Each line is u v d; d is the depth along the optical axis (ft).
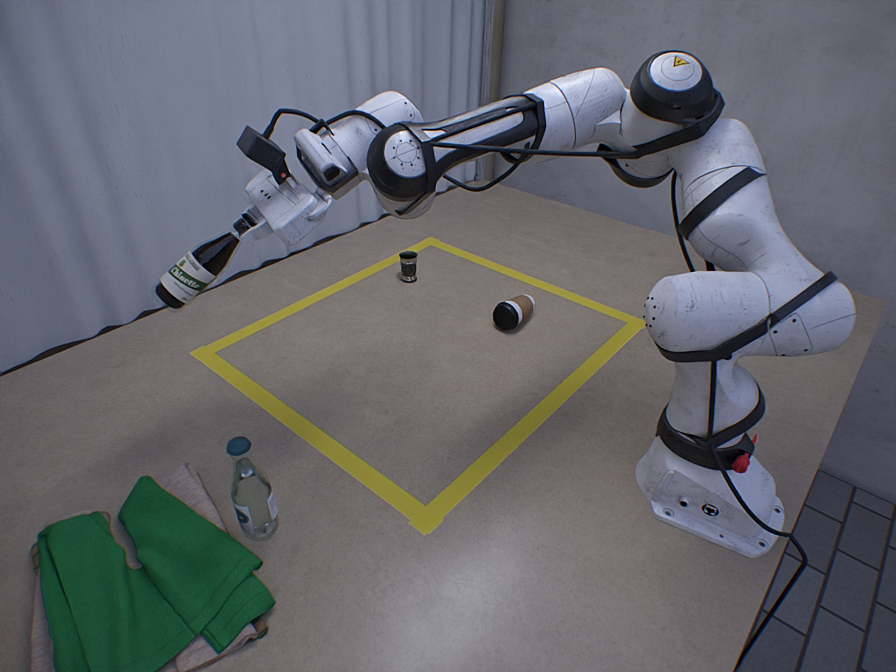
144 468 3.086
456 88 6.051
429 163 2.407
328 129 2.724
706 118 2.534
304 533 2.768
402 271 4.749
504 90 7.090
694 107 2.503
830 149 5.184
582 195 7.027
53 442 3.231
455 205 6.175
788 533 2.735
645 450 3.257
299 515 2.853
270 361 3.873
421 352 3.986
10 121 3.251
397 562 2.649
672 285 2.329
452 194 6.436
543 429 3.382
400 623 2.415
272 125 2.586
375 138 2.463
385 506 2.907
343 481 3.035
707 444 2.601
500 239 5.499
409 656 2.306
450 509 2.898
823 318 2.250
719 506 2.732
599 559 2.680
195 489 2.818
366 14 4.771
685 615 2.466
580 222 5.860
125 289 4.132
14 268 3.590
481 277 4.879
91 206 3.732
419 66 5.478
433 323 4.287
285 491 2.974
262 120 4.430
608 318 4.385
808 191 5.441
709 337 2.288
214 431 3.323
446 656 2.308
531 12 6.430
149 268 4.219
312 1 4.391
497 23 6.608
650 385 3.733
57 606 2.302
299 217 2.506
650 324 2.411
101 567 2.491
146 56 3.655
